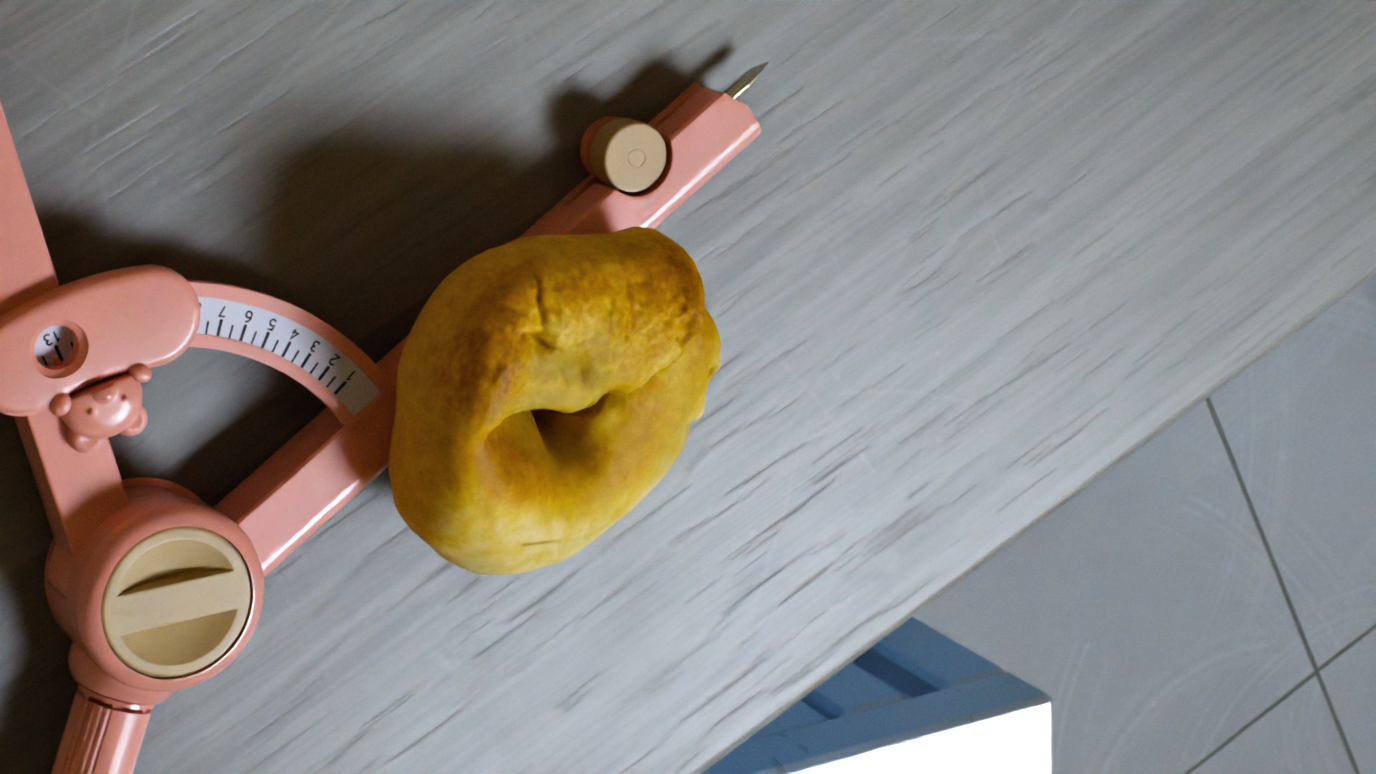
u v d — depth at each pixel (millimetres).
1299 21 483
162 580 399
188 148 403
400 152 417
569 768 453
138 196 401
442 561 435
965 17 454
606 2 426
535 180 427
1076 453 483
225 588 402
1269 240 491
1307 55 486
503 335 396
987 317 469
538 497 410
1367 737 1706
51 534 407
